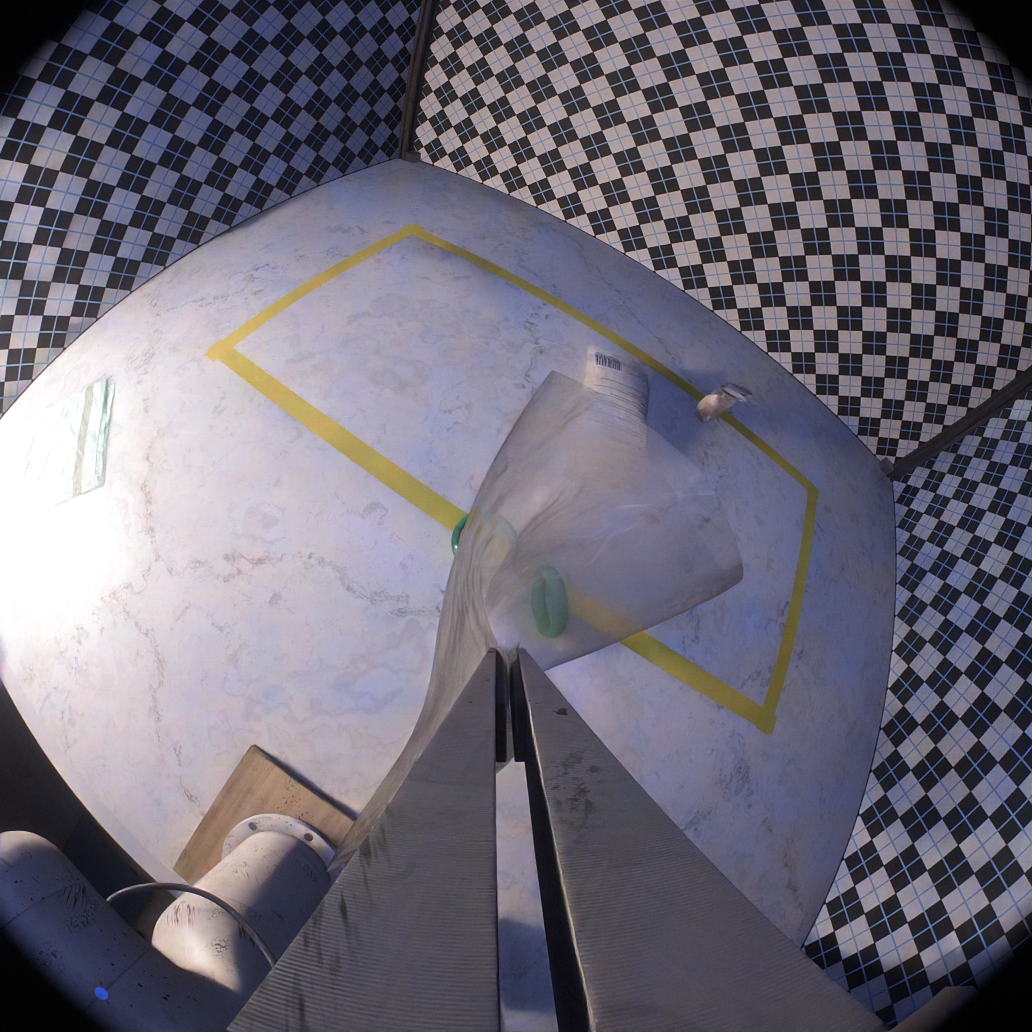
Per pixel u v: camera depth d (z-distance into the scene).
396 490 0.455
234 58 0.293
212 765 0.286
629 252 0.803
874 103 0.290
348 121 0.603
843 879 0.343
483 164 0.774
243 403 0.446
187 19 0.169
